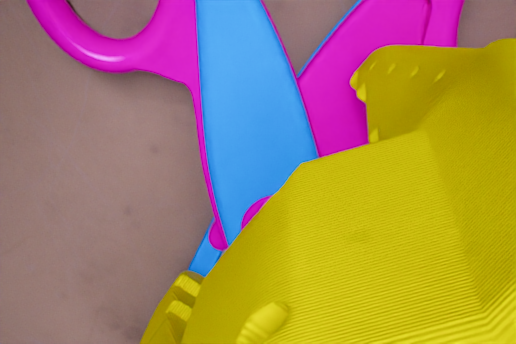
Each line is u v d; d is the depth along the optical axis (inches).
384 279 2.73
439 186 3.07
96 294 7.65
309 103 6.65
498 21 6.62
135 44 6.39
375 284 2.72
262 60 6.26
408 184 3.14
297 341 2.61
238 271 3.15
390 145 3.40
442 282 2.63
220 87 6.35
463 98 3.32
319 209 3.17
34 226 7.40
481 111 3.14
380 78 5.22
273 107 6.40
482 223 2.73
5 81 6.90
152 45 6.33
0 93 6.94
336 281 2.79
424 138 3.37
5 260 7.54
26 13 6.68
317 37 6.71
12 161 7.17
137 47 6.37
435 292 2.60
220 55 6.25
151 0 6.63
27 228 7.41
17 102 6.97
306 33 6.70
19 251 7.50
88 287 7.62
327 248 2.96
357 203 3.13
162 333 5.79
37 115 7.01
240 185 6.65
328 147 6.79
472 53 4.19
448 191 3.01
